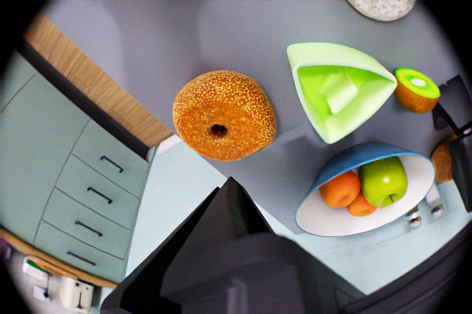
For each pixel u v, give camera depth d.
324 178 0.244
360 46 0.167
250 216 0.098
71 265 0.668
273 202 0.397
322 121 0.220
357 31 0.155
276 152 0.293
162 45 0.180
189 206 0.875
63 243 0.675
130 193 1.093
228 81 0.173
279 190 0.365
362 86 0.191
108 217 0.923
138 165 1.196
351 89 0.164
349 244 0.459
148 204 1.072
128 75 0.203
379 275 0.372
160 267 0.069
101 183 0.950
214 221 0.056
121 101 1.092
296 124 0.253
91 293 0.840
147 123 1.225
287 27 0.164
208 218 0.064
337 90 0.181
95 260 0.778
